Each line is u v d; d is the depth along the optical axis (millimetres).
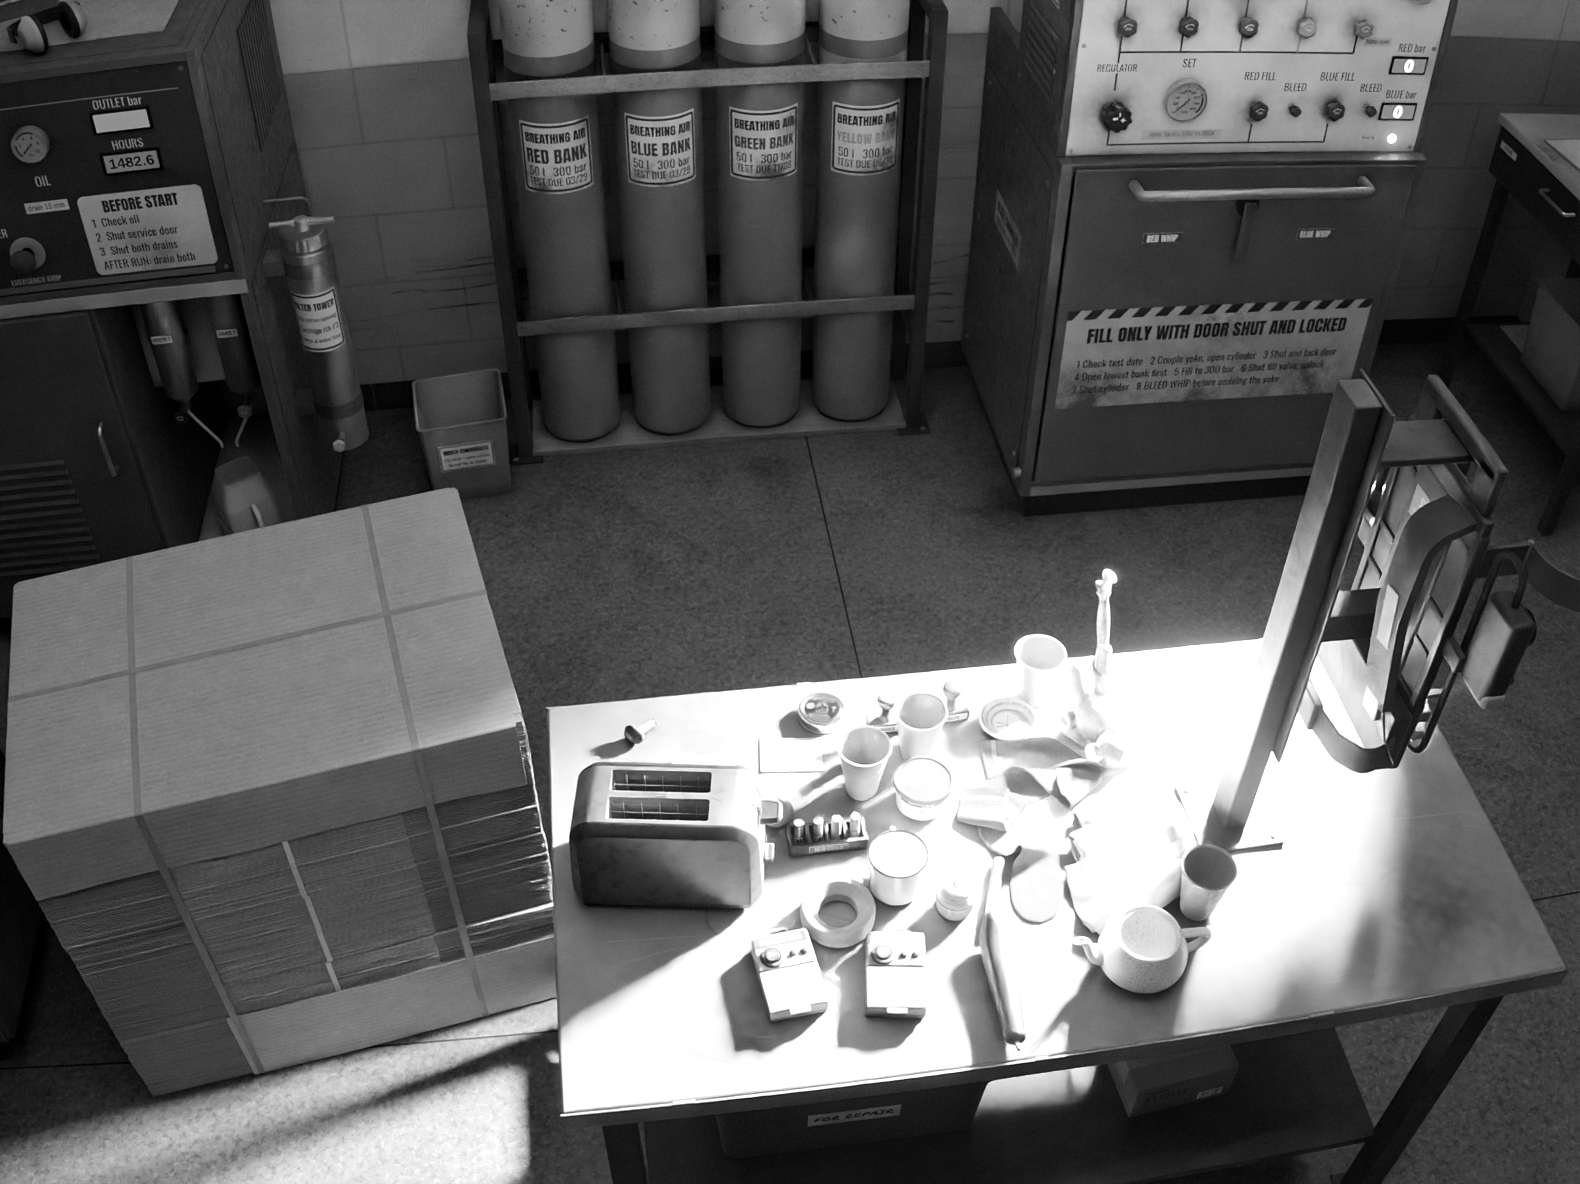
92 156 2967
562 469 4366
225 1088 2900
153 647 2644
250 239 3287
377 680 2596
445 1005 2972
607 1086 2012
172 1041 2775
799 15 3668
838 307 4204
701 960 2165
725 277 4181
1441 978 2139
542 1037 3018
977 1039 2074
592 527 4180
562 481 4326
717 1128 2645
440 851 2666
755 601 3971
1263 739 2200
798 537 4160
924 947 2156
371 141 3980
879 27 3672
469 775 2564
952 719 2502
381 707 2550
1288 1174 2799
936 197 4349
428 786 2550
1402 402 4691
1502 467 1797
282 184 3640
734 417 4480
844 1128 2563
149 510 3578
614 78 3653
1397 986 2131
